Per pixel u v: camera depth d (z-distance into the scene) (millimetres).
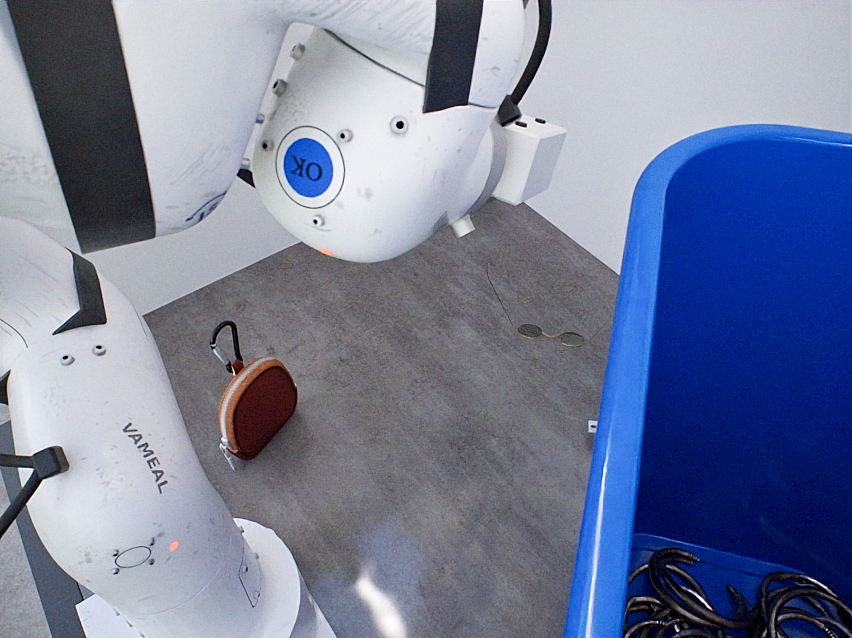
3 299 336
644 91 603
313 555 553
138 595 335
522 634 505
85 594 537
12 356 346
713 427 443
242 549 405
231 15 174
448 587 531
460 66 222
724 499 492
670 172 285
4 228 328
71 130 171
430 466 603
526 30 695
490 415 637
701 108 561
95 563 299
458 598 525
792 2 457
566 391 652
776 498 474
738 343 389
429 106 227
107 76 168
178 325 727
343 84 228
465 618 515
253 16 179
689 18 530
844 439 416
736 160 308
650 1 553
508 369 672
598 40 620
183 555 332
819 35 452
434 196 251
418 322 718
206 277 759
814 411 407
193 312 739
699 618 470
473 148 256
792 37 469
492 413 638
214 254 747
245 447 592
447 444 618
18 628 1395
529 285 748
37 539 572
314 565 547
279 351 698
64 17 157
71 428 305
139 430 313
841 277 340
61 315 350
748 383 408
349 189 235
